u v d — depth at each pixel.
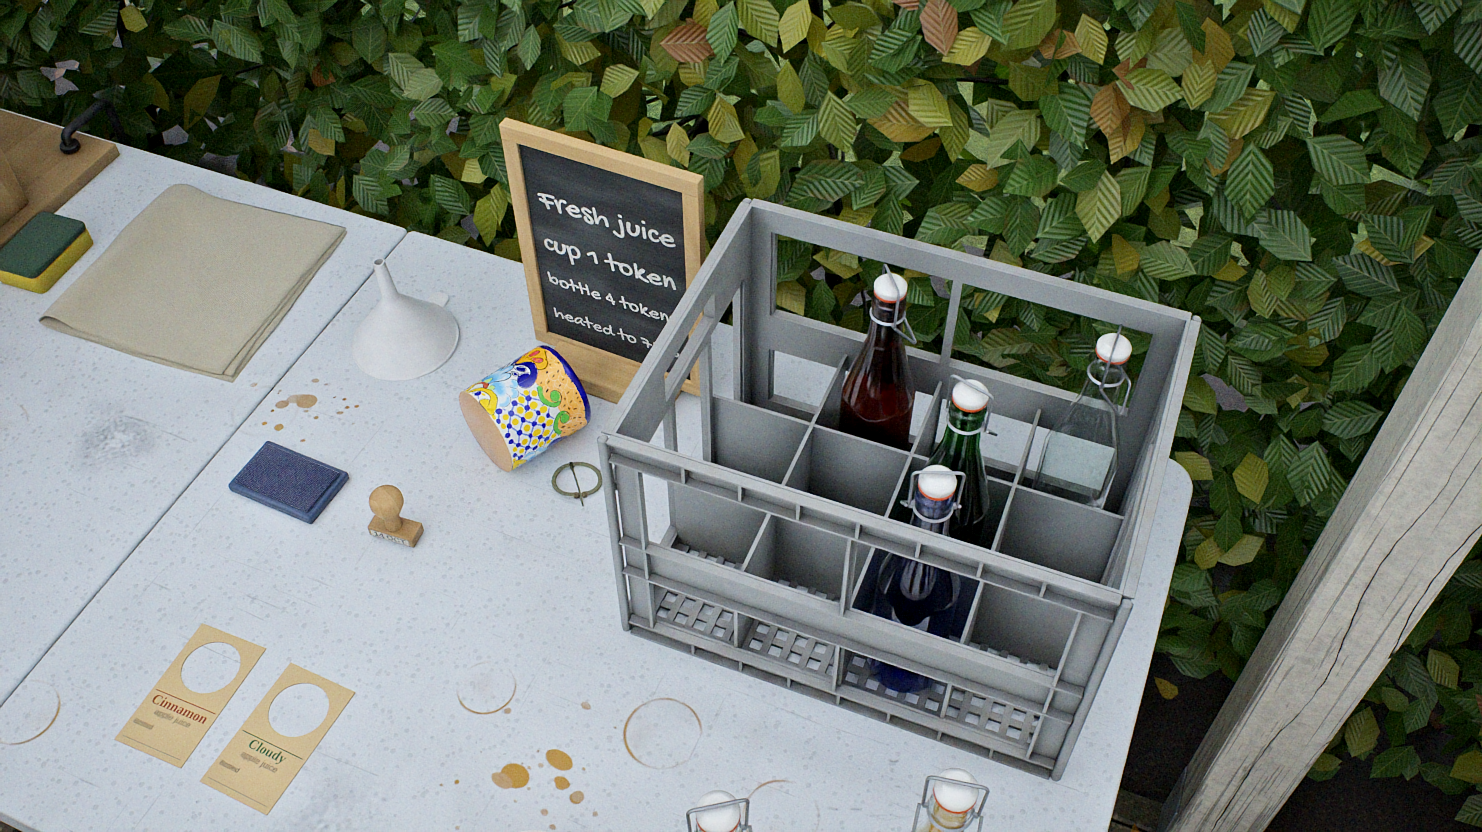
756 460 1.251
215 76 2.000
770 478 1.264
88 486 1.286
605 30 1.310
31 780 1.085
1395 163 1.127
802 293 1.479
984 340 1.416
